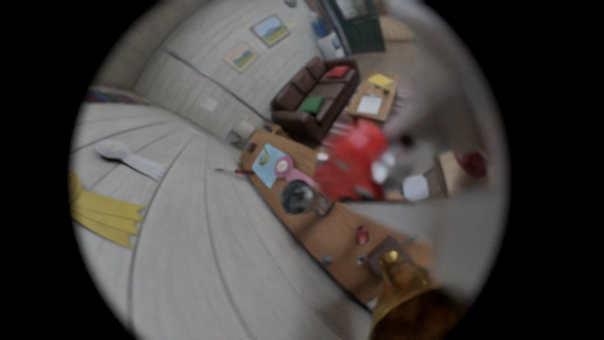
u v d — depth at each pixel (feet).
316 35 3.659
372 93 2.745
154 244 0.258
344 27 3.443
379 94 2.570
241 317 0.252
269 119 5.770
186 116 3.144
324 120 4.463
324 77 4.735
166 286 0.165
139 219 0.255
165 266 0.231
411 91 2.613
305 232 1.118
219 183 1.301
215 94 3.445
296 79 4.379
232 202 1.149
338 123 4.958
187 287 0.234
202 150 1.830
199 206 0.746
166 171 0.708
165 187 0.582
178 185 0.724
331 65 4.318
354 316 0.409
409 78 2.625
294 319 0.338
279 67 4.255
